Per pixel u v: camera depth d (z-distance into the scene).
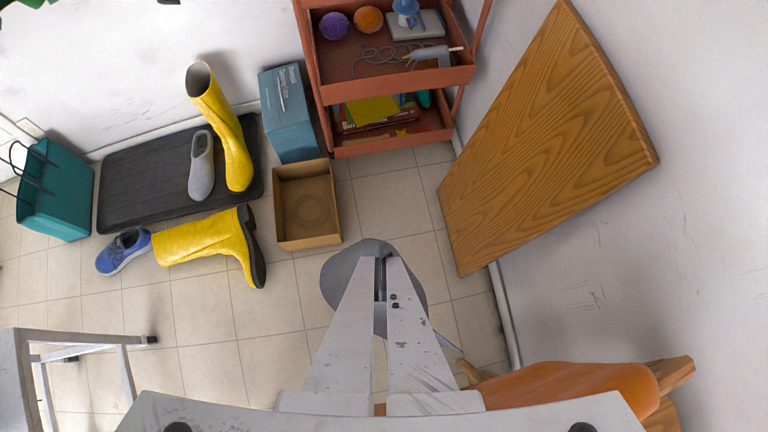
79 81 0.836
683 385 0.354
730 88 0.241
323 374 0.091
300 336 1.062
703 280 0.323
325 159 1.116
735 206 0.265
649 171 0.399
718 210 0.291
